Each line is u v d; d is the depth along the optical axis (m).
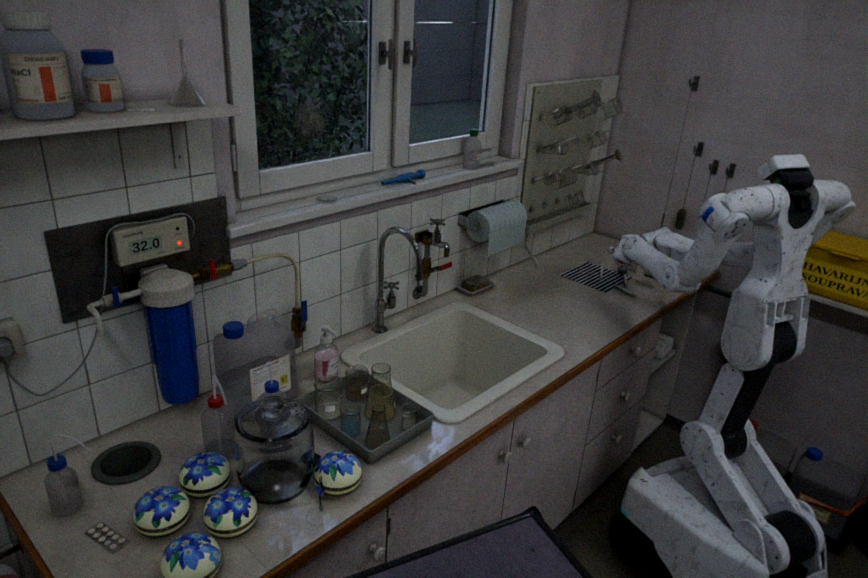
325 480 1.439
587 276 2.699
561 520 2.448
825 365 2.649
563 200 2.878
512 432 1.896
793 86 2.453
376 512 1.463
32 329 1.400
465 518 1.850
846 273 2.283
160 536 1.332
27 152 1.282
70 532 1.328
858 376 2.575
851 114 2.351
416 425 1.648
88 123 1.190
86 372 1.524
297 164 1.847
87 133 1.352
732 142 2.658
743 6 2.494
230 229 1.653
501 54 2.338
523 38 2.334
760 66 2.511
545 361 2.035
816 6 2.334
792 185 1.836
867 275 2.241
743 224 1.784
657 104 2.827
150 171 1.477
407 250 2.229
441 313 2.289
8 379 1.399
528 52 2.377
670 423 3.217
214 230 1.642
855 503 2.714
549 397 2.002
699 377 3.046
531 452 2.038
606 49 2.770
